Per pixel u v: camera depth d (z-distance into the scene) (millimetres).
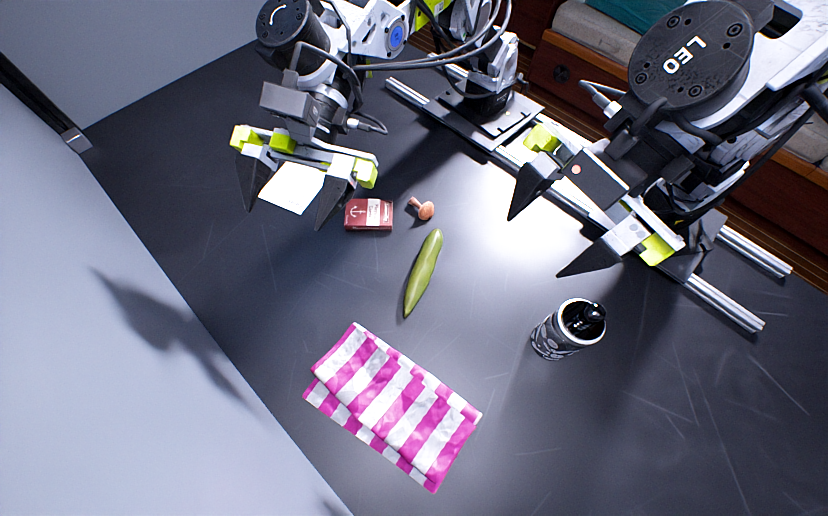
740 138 329
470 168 717
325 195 352
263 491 294
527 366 538
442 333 562
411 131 766
